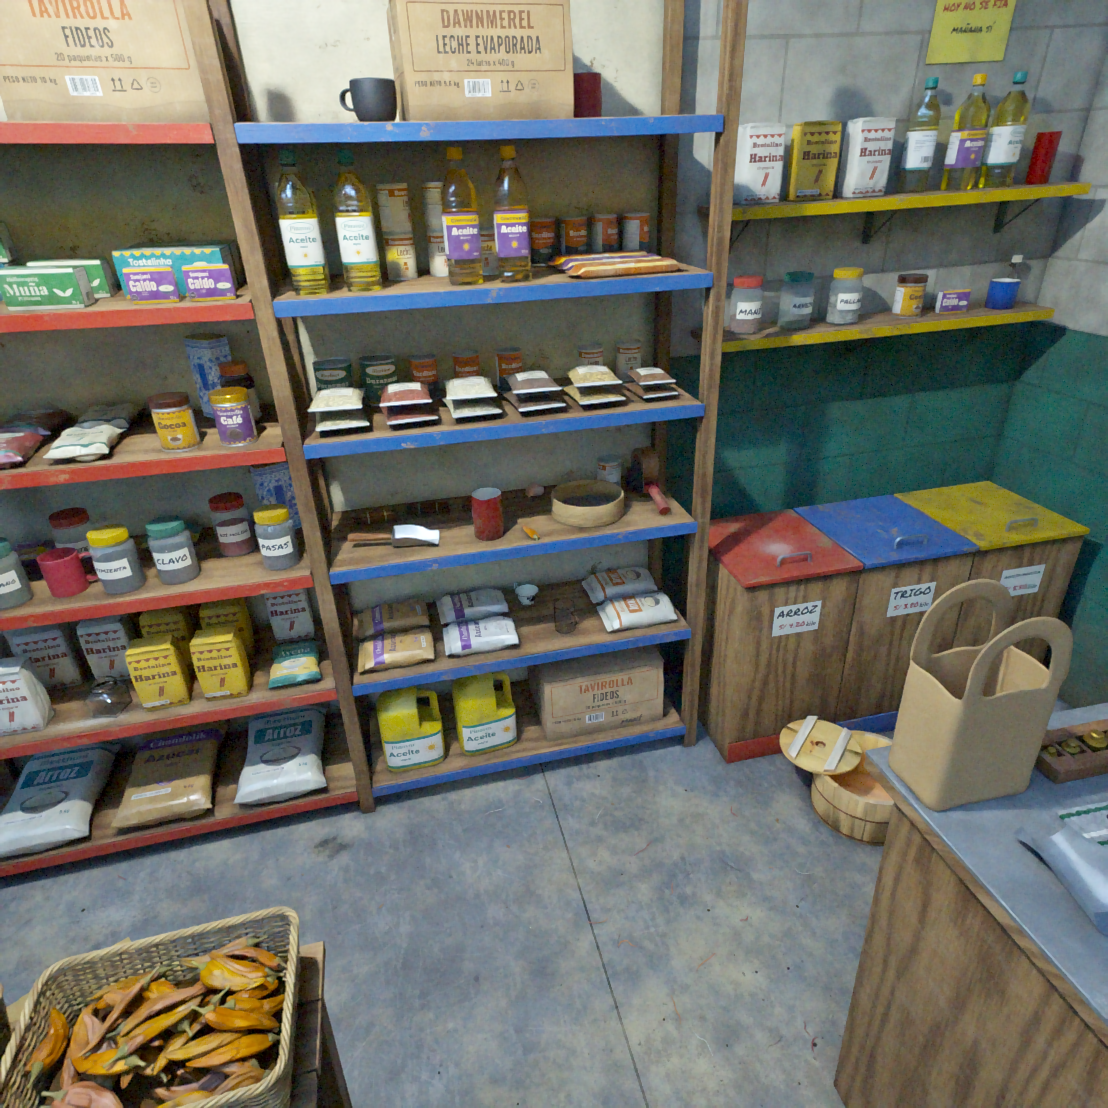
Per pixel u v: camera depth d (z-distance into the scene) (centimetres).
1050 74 223.4
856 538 234.4
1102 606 248.1
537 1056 167.7
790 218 223.0
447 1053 168.9
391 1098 161.6
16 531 207.1
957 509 250.7
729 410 246.1
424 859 214.7
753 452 255.5
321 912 201.1
